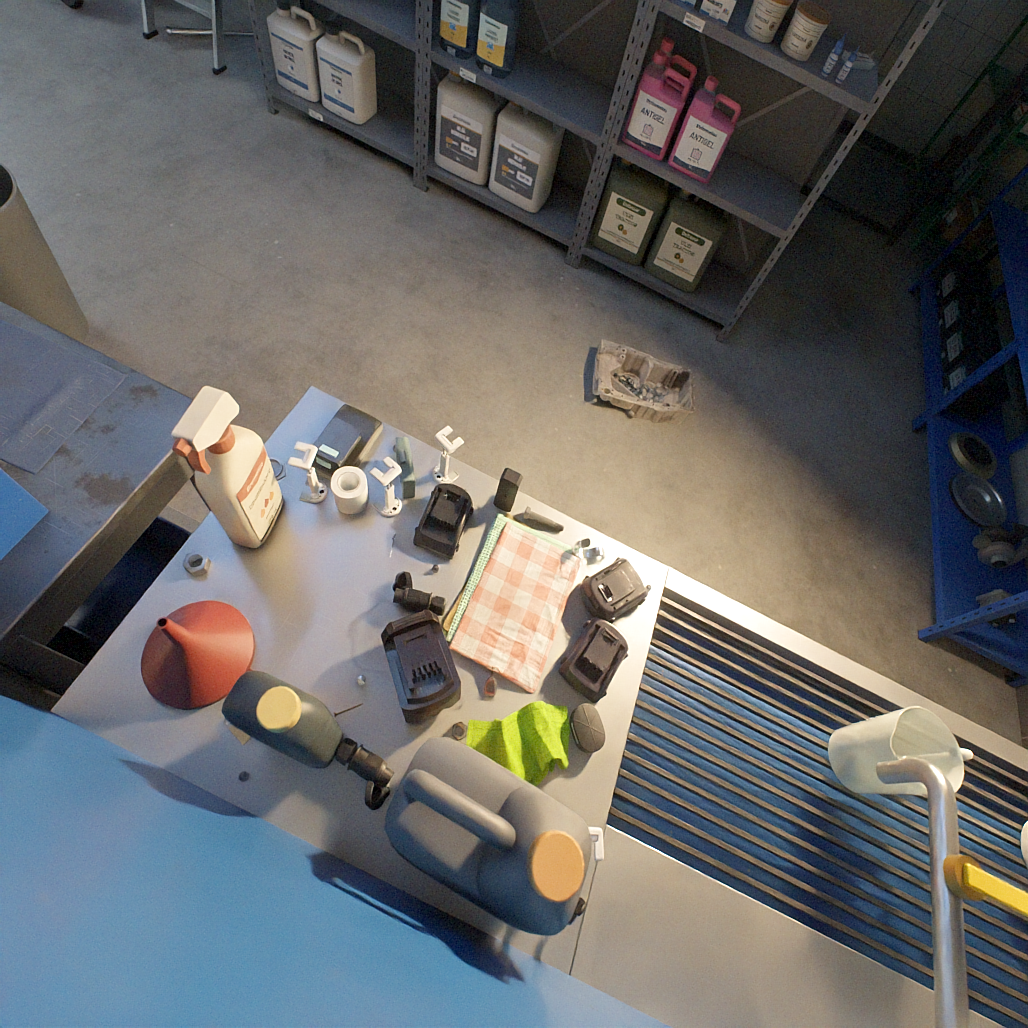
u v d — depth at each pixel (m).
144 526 1.037
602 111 2.330
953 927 0.439
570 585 0.890
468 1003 0.310
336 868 0.566
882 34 2.004
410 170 2.782
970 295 2.936
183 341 2.013
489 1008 0.322
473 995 0.334
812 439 2.564
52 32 2.625
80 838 0.255
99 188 2.252
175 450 0.580
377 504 0.879
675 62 2.126
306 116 2.785
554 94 2.301
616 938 0.690
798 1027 0.692
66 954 0.152
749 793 0.883
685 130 2.132
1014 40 3.527
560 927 0.469
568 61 2.448
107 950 0.166
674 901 0.724
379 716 0.743
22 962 0.139
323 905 0.370
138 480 0.934
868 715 0.998
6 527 0.817
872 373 2.909
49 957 0.147
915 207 3.370
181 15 2.930
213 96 2.687
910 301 3.333
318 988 0.220
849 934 0.756
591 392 2.372
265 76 2.594
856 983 0.730
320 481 0.872
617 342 2.556
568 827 0.495
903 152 4.166
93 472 0.923
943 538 2.295
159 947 0.185
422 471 0.933
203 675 0.681
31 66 2.486
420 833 0.515
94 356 1.021
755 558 2.170
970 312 2.854
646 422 2.367
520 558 0.889
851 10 1.988
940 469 2.494
